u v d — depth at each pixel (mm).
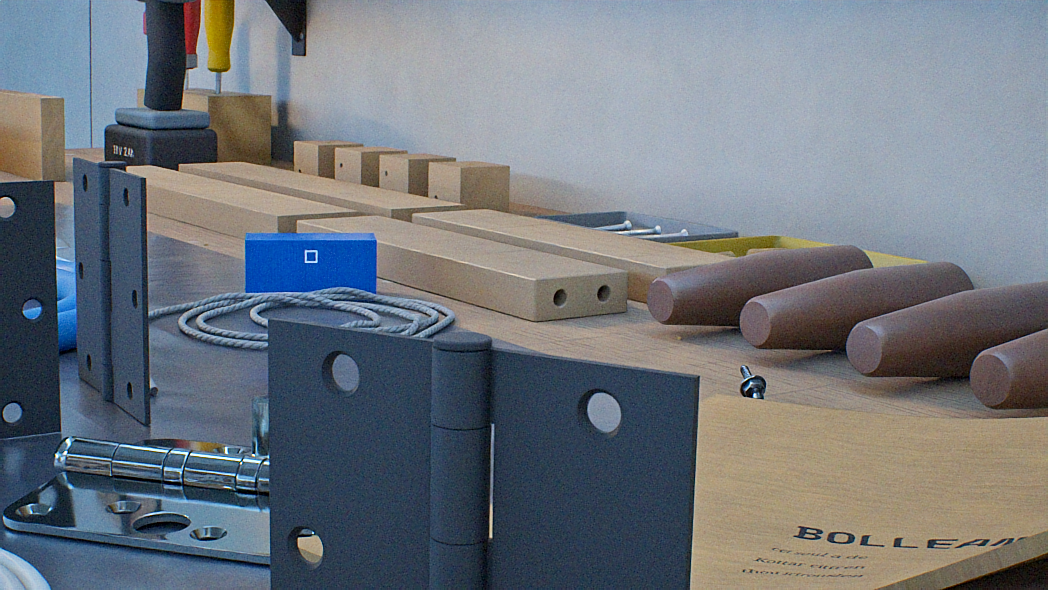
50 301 541
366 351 293
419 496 291
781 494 487
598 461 272
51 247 538
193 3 1654
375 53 1482
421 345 287
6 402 537
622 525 272
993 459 518
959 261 941
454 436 279
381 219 1001
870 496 486
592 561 276
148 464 476
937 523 455
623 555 272
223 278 888
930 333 651
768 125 1065
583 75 1226
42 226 535
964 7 922
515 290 797
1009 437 540
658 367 691
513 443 280
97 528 438
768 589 389
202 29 1797
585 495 274
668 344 741
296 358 301
